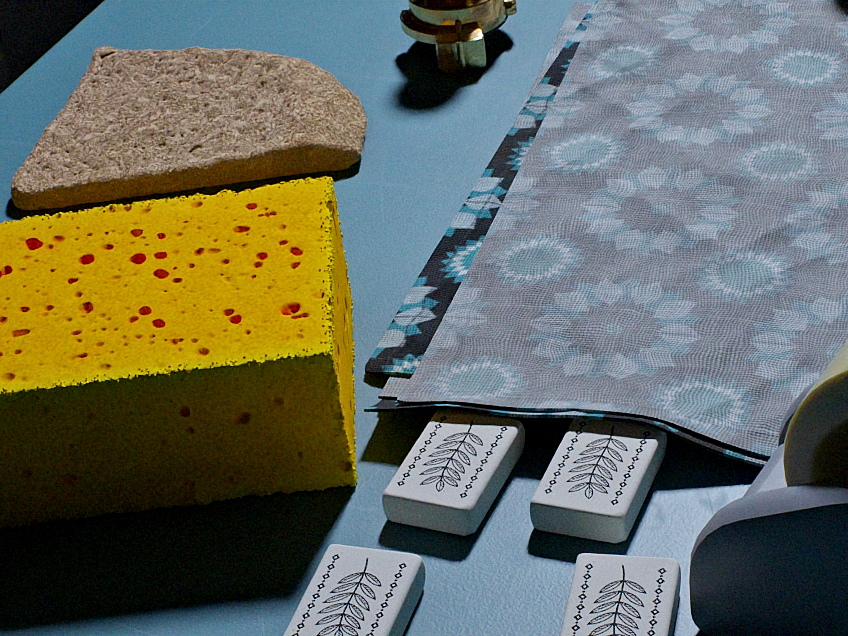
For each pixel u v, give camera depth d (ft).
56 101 2.168
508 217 1.831
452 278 1.764
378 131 2.027
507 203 1.852
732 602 1.331
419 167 1.957
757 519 1.280
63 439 1.513
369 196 1.922
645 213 1.804
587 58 2.074
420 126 2.026
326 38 2.219
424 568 1.440
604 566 1.402
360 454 1.588
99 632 1.450
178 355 1.500
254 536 1.519
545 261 1.759
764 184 1.819
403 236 1.854
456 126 2.017
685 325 1.655
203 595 1.470
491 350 1.660
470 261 1.783
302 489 1.554
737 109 1.942
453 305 1.722
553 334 1.668
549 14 2.204
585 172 1.874
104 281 1.600
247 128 2.009
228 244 1.625
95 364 1.504
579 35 2.128
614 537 1.457
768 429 1.532
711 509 1.483
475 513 1.482
